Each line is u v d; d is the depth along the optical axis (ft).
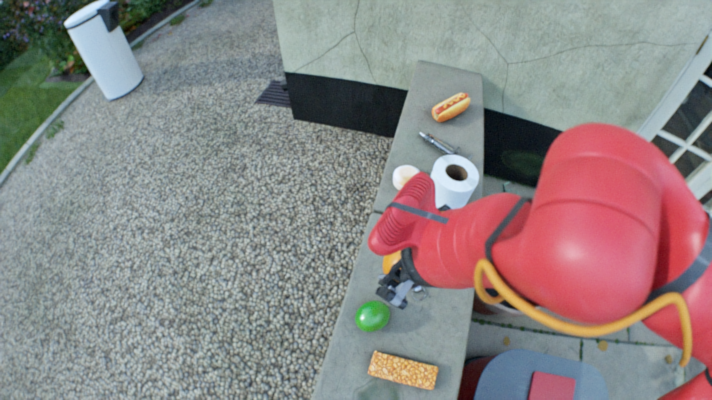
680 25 1.821
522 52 2.959
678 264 0.337
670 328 0.323
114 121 5.115
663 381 2.653
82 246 3.451
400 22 3.135
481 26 2.882
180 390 2.559
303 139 4.699
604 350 3.074
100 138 4.822
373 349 1.642
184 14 8.566
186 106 5.267
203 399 2.539
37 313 2.739
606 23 2.269
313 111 4.705
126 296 3.109
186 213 3.867
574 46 2.643
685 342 0.290
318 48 3.710
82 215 3.764
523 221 0.607
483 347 3.245
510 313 2.684
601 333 0.347
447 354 1.621
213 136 4.750
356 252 3.621
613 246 0.290
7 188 4.046
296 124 4.903
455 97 2.782
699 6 1.538
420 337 1.684
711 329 0.270
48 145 4.790
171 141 4.699
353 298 1.821
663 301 0.305
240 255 3.547
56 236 3.503
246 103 5.255
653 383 2.673
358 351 1.634
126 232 3.642
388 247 0.836
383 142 4.687
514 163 4.388
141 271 3.327
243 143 4.646
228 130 4.830
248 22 7.578
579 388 2.071
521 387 2.142
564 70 2.925
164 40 7.312
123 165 4.385
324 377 1.540
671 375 2.675
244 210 3.923
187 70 6.096
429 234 0.823
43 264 3.194
